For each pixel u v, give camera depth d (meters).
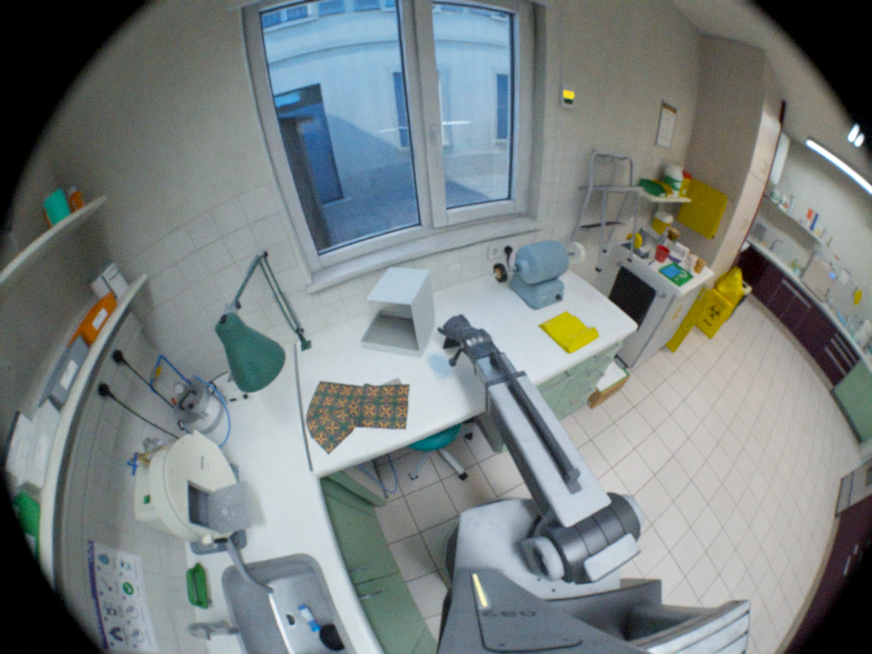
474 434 1.722
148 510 0.329
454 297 1.223
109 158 0.231
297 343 1.088
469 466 1.580
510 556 0.431
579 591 0.360
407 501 1.447
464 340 0.713
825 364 1.321
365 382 0.938
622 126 0.942
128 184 0.338
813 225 1.158
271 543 0.557
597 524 0.314
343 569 0.543
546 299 1.115
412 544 1.273
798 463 0.999
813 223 1.146
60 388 0.165
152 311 0.637
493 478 1.519
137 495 0.345
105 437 0.347
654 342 1.688
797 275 1.607
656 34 0.489
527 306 1.161
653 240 1.661
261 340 0.502
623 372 1.703
